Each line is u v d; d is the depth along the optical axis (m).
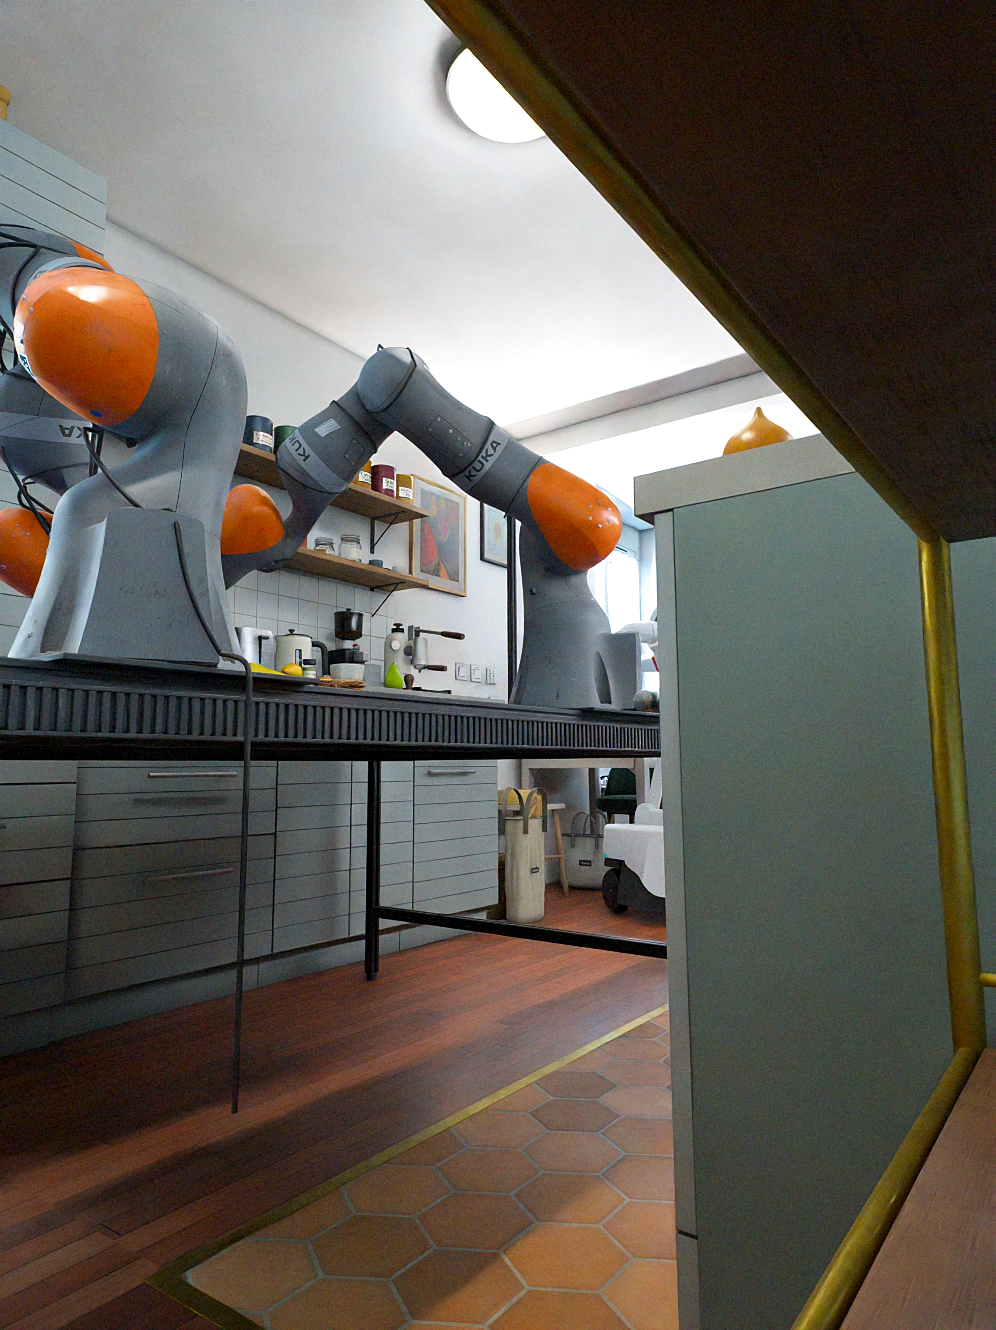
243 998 2.364
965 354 0.284
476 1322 0.984
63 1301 1.033
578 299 3.339
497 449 1.556
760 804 0.699
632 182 0.205
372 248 3.008
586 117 0.186
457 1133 1.483
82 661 0.754
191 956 2.248
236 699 0.846
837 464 0.689
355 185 2.687
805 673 0.688
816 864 0.669
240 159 2.574
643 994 2.377
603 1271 1.080
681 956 0.729
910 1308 0.255
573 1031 2.048
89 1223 1.207
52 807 1.972
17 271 1.083
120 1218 1.218
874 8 0.155
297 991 2.432
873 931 0.640
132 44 2.175
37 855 1.938
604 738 1.414
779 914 0.682
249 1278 1.072
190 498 0.915
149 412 0.930
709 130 0.183
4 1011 1.860
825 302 0.251
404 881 2.918
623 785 4.976
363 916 2.752
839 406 0.323
